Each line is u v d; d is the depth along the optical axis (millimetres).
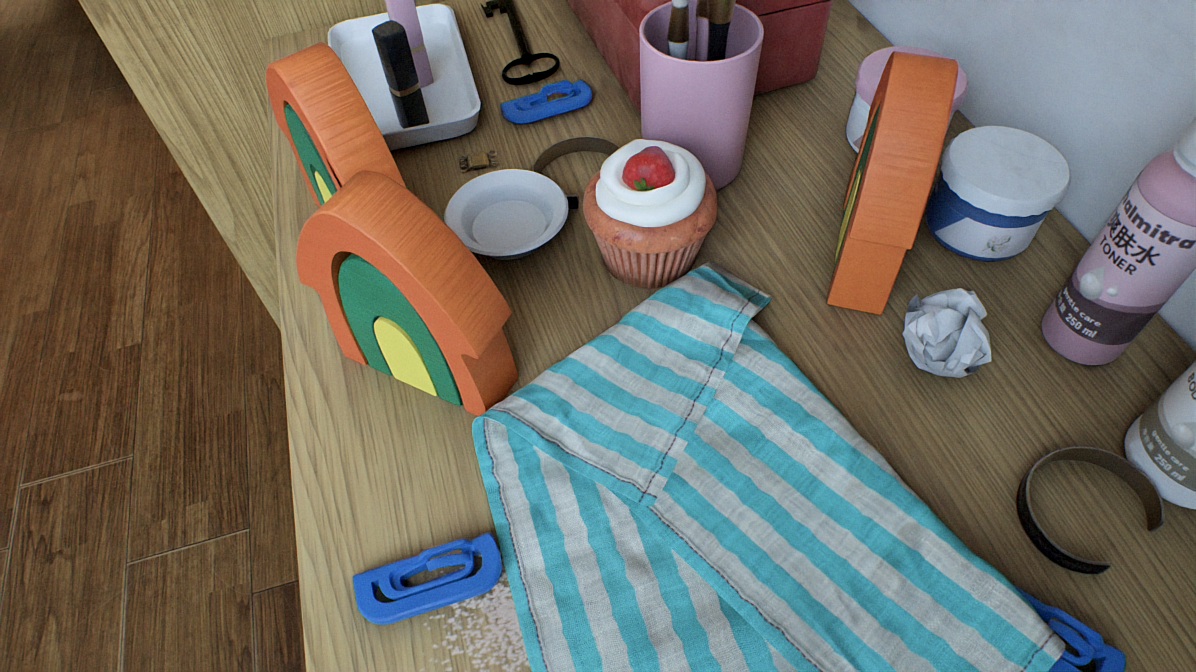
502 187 465
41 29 2141
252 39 659
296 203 488
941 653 301
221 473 1237
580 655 310
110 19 610
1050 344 391
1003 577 303
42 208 1661
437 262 313
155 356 1392
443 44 586
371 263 314
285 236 470
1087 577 321
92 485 1234
